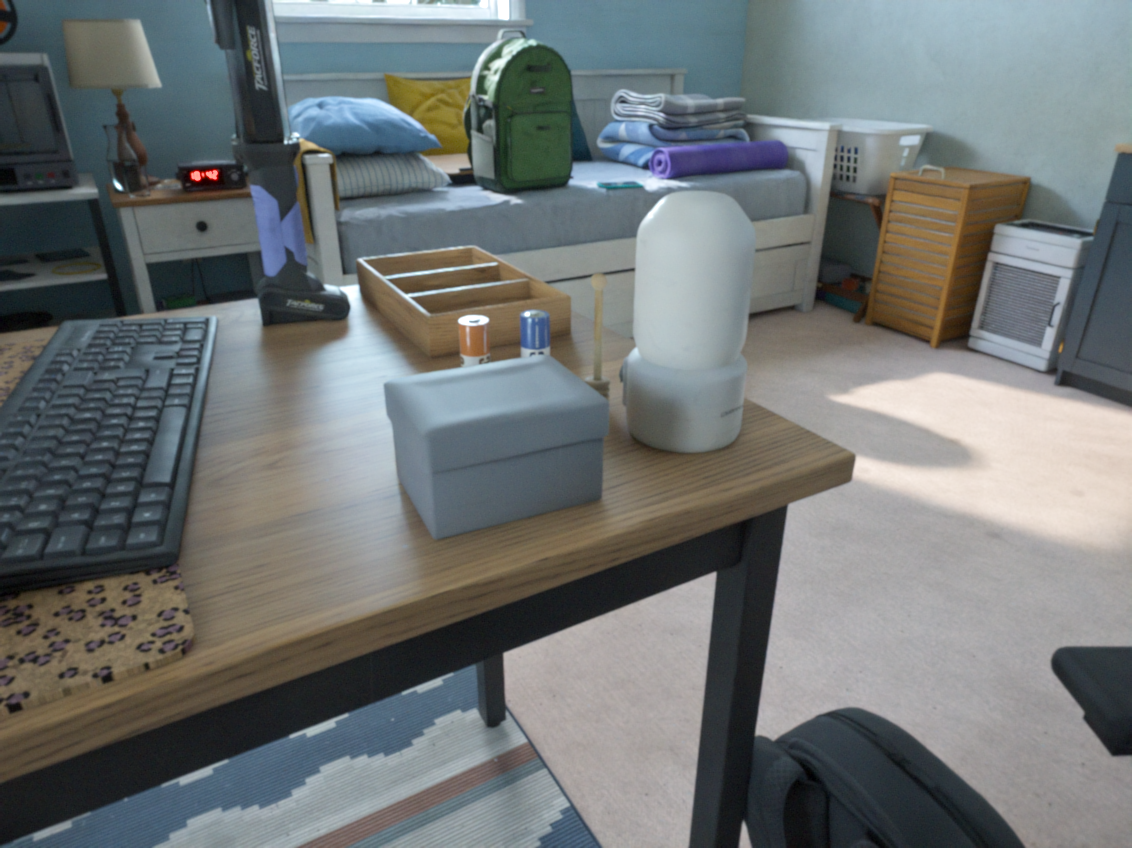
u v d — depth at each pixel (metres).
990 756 1.253
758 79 3.922
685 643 1.491
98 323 0.762
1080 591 1.634
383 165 2.595
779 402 2.505
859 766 0.700
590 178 2.992
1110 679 0.436
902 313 3.043
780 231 3.125
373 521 0.483
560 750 1.264
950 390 2.592
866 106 3.424
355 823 1.139
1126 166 2.294
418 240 2.429
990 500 1.962
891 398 2.533
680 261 0.507
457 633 0.488
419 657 0.480
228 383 0.682
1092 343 2.488
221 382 0.684
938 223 2.830
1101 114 2.650
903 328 3.064
